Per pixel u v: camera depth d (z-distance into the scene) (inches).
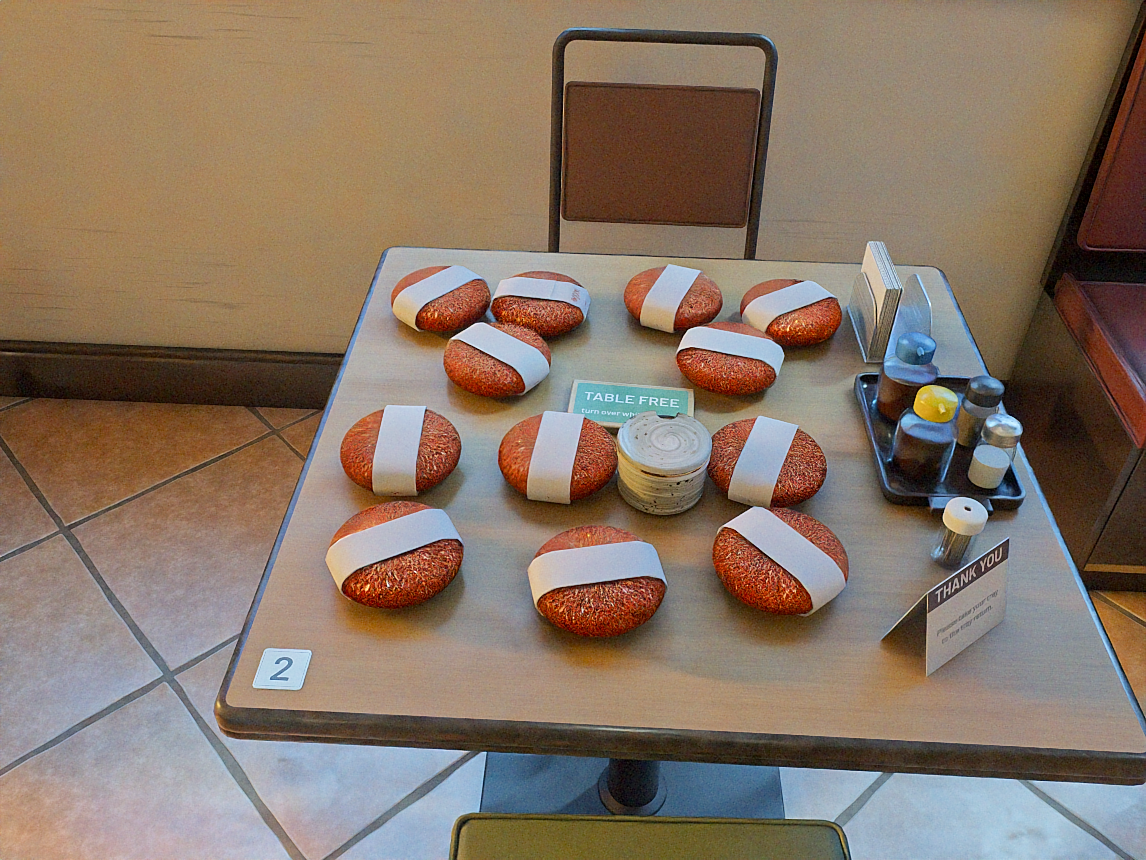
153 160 74.78
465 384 43.15
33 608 71.02
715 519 38.43
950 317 49.24
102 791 60.49
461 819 39.88
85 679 66.54
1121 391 65.10
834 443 41.92
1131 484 65.04
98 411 87.68
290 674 32.73
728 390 43.35
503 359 43.29
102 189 76.51
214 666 67.45
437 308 46.74
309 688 32.36
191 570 73.90
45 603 71.37
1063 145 70.72
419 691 32.33
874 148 71.50
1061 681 32.99
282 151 73.81
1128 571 70.12
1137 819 60.06
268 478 81.50
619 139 64.08
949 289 51.23
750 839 39.21
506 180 74.41
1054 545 37.65
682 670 33.09
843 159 72.13
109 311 83.66
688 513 38.66
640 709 31.93
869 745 31.11
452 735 31.51
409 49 68.61
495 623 34.47
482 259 52.82
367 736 31.68
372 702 31.99
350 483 39.68
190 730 63.72
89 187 76.46
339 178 74.96
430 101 70.86
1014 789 61.41
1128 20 65.25
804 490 38.14
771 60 61.55
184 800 60.11
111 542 75.92
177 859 57.36
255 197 76.30
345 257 79.26
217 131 73.07
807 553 34.88
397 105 71.17
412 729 31.50
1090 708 32.22
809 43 67.09
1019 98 68.77
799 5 65.58
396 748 62.92
